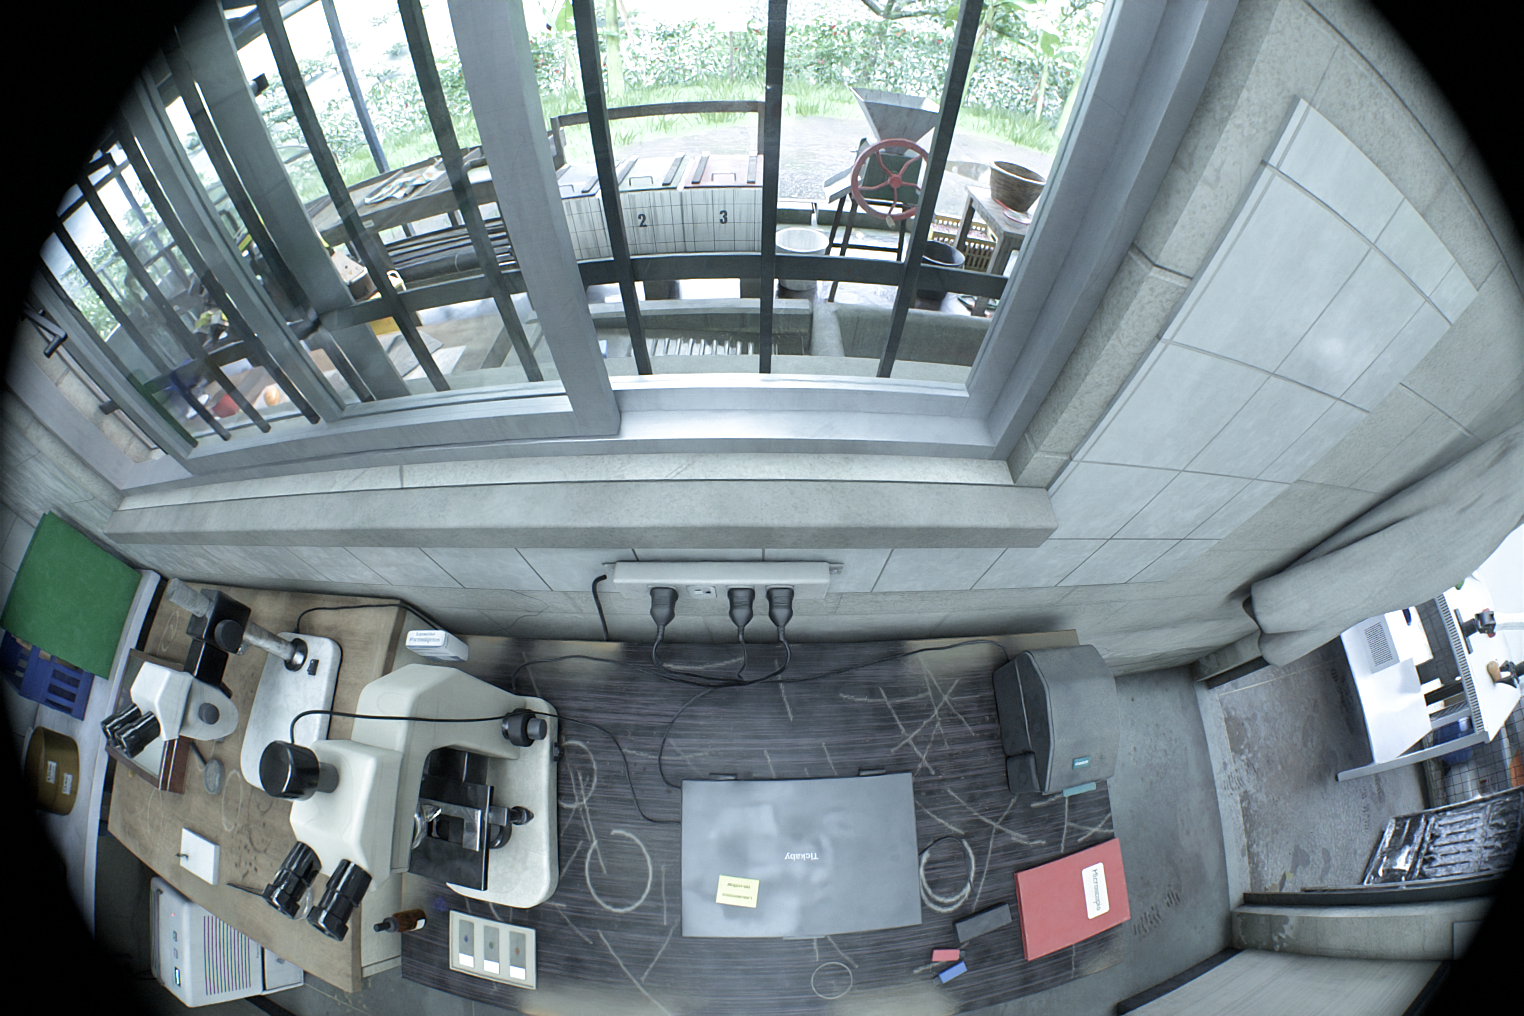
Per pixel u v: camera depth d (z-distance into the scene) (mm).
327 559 537
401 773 348
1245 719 1401
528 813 499
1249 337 257
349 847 255
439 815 435
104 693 392
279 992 672
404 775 352
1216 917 1014
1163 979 928
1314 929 653
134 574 523
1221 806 1231
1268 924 833
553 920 526
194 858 344
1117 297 272
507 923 509
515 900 497
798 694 728
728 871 570
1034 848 607
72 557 340
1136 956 990
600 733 677
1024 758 619
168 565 548
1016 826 627
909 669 755
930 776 669
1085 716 568
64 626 305
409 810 347
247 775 438
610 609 709
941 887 582
